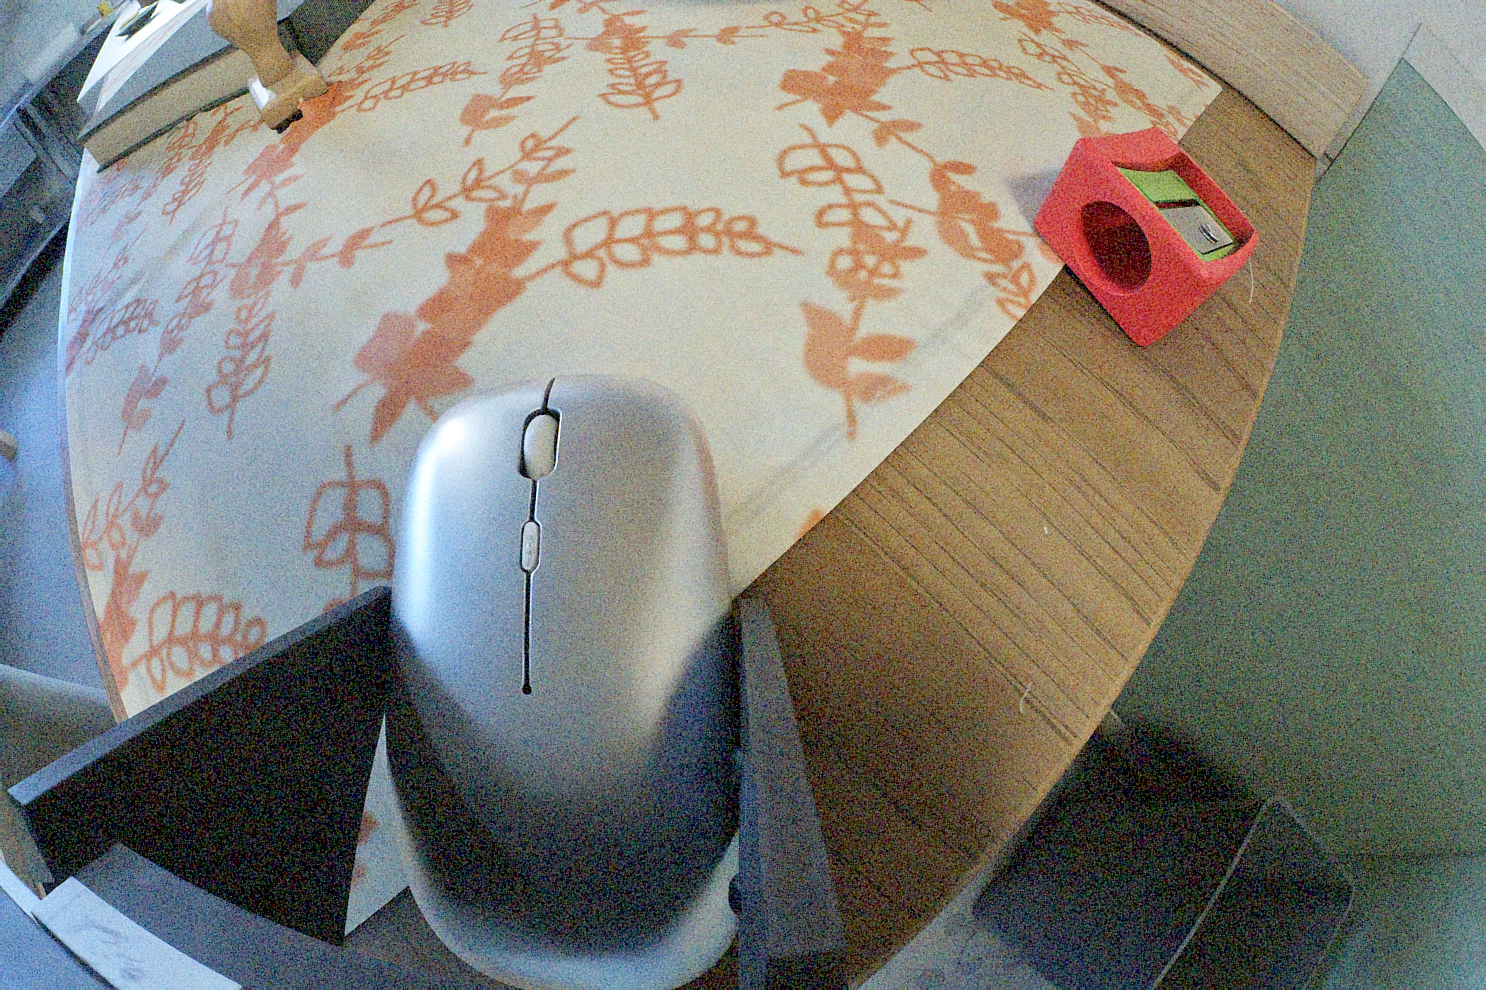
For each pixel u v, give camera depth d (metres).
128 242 0.170
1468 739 0.207
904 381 0.126
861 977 0.085
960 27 0.191
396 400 0.128
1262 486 0.377
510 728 0.078
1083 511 0.116
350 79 0.192
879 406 0.124
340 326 0.138
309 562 0.115
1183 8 0.186
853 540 0.115
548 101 0.169
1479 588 0.186
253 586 0.113
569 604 0.085
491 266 0.142
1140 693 0.728
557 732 0.078
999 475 0.119
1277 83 0.171
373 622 0.091
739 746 0.086
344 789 0.076
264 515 0.119
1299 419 0.311
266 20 0.142
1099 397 0.126
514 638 0.083
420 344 0.134
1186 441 0.121
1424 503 0.226
